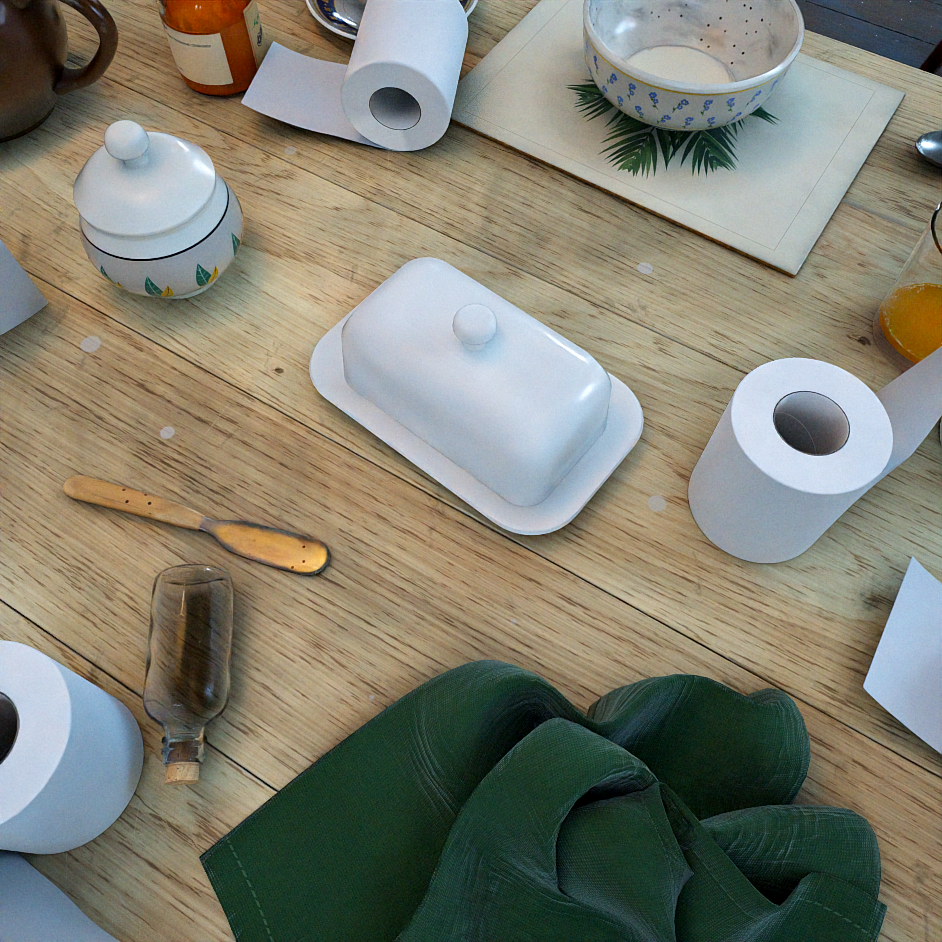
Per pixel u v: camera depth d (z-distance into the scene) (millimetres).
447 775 370
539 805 330
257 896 375
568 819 338
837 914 345
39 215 571
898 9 1914
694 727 391
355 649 430
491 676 375
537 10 674
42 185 585
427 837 383
